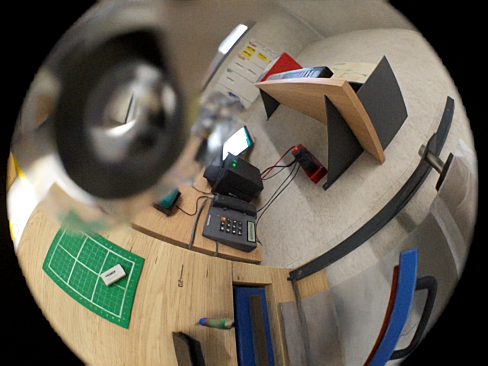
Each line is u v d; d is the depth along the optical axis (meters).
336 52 0.592
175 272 0.211
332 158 0.375
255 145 1.186
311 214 0.463
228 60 1.295
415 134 0.177
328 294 0.252
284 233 0.536
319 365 0.118
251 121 1.630
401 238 0.176
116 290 0.121
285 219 0.565
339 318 0.205
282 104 1.054
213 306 0.199
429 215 0.118
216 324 0.129
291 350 0.169
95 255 0.130
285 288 0.314
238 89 1.542
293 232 0.499
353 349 0.106
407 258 0.068
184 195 0.523
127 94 1.328
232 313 0.205
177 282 0.199
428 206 0.126
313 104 0.415
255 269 0.315
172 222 0.414
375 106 0.185
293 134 0.755
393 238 0.196
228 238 0.456
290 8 0.713
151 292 0.159
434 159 0.080
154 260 0.202
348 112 0.240
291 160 0.686
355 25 0.413
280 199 0.645
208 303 0.200
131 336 0.081
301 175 0.585
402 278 0.063
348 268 0.270
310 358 0.140
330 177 0.421
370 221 0.229
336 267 0.301
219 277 0.252
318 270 0.308
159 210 0.405
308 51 1.032
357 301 0.197
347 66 0.480
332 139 0.336
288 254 0.471
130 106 1.452
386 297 0.139
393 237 0.197
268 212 0.681
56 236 0.082
